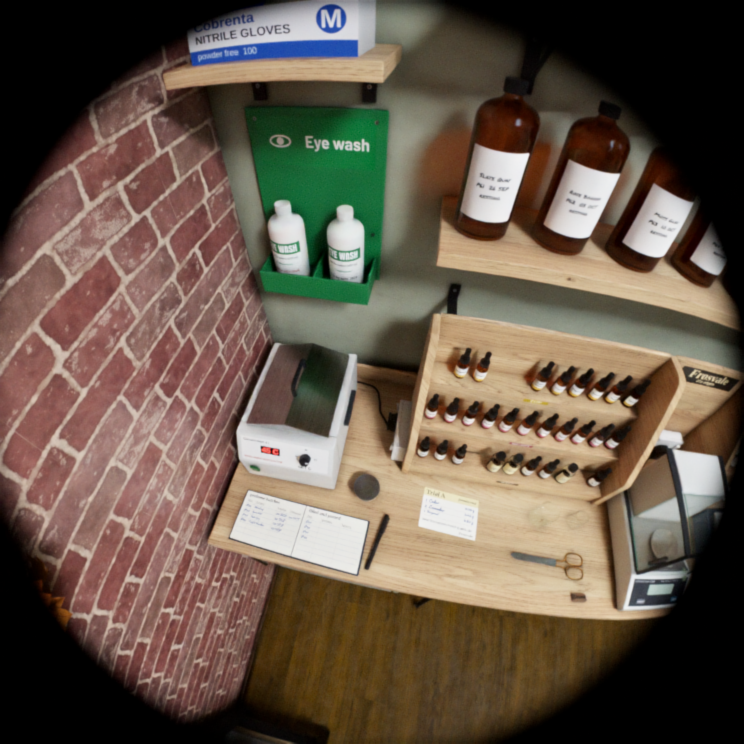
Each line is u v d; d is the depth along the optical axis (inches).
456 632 55.52
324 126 22.21
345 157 23.73
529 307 31.55
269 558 31.50
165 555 26.61
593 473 34.10
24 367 13.34
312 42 13.63
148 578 24.49
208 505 33.21
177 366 25.25
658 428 26.33
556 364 29.62
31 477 14.18
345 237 25.57
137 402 21.50
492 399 31.83
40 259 13.18
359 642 54.80
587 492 32.91
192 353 26.92
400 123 21.58
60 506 16.10
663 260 20.91
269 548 31.72
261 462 32.56
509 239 21.39
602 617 27.74
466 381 31.42
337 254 26.83
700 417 30.62
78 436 17.05
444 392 32.49
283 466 32.31
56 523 15.83
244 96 21.66
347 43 13.49
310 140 23.15
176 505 27.57
